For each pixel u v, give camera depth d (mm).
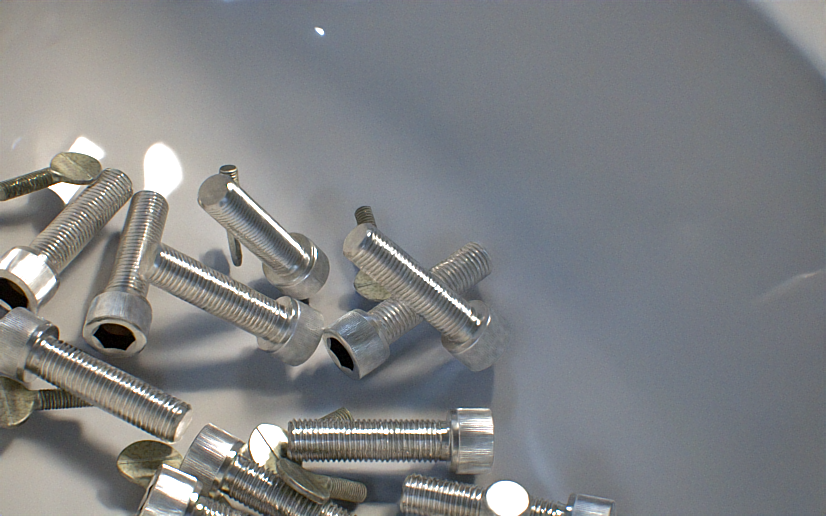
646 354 465
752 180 431
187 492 408
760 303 433
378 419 448
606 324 477
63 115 515
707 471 438
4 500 426
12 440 441
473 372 484
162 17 535
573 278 489
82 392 436
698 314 454
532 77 504
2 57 503
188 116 533
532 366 481
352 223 520
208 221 515
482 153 518
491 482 457
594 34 479
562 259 494
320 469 456
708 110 443
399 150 530
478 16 514
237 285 460
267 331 466
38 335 436
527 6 498
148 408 431
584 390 471
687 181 457
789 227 419
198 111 534
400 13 531
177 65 536
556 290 491
